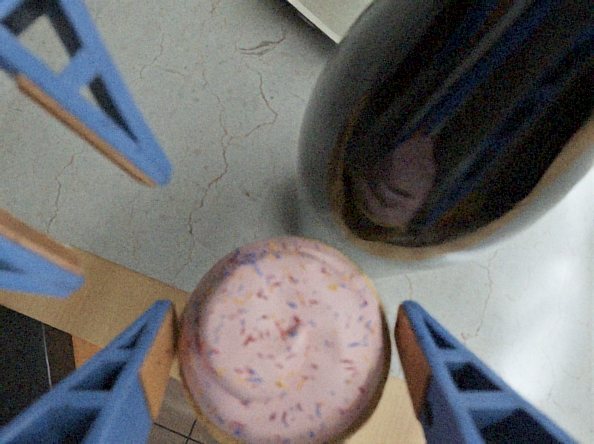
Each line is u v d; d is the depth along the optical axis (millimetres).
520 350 238
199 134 265
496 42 57
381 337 104
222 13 285
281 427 85
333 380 87
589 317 243
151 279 246
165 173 69
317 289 89
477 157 74
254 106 270
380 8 82
